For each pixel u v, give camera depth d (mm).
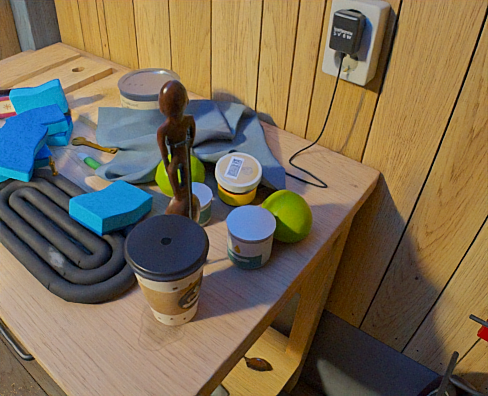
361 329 923
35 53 990
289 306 1059
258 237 466
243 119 735
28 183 584
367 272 817
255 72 736
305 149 688
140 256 369
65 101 750
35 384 1167
